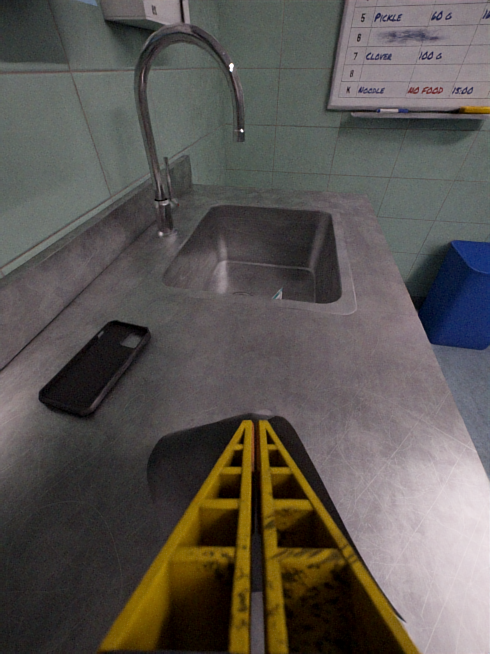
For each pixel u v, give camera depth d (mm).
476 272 1288
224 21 1133
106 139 566
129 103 625
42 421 329
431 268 1682
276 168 1459
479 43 1048
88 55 497
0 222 382
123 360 390
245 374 380
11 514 261
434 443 311
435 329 1581
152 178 607
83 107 499
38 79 411
